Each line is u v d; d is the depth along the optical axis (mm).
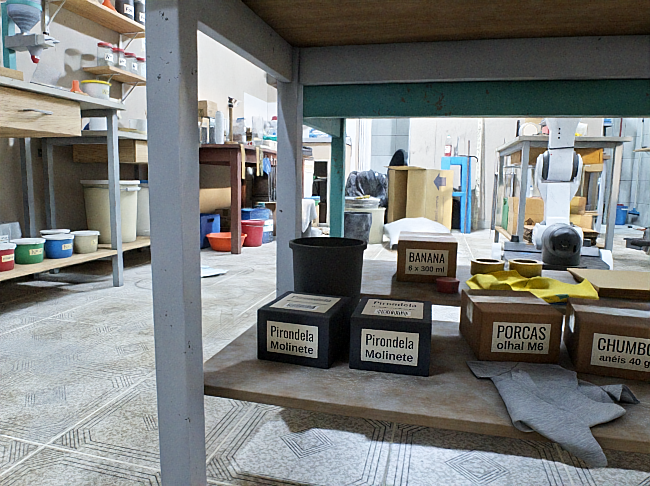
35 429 935
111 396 1092
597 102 1022
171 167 591
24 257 1753
